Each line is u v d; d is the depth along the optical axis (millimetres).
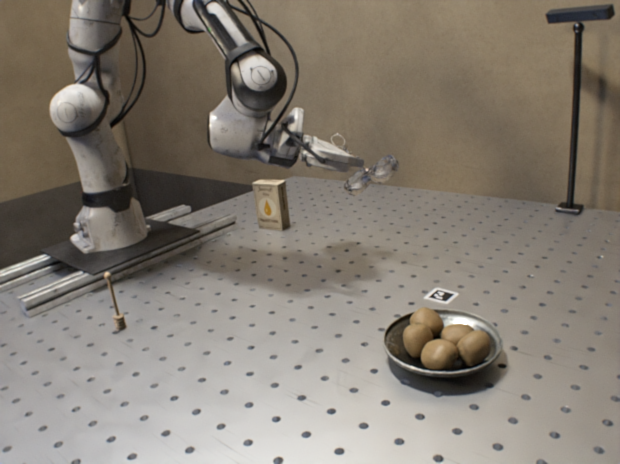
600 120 1204
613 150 1204
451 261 1020
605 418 551
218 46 880
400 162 1673
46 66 2544
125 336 849
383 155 1712
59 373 753
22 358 804
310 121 1895
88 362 778
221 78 2177
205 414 637
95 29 1000
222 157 2351
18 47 2418
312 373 703
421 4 1438
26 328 906
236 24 877
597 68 1169
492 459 518
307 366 720
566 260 969
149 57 2524
